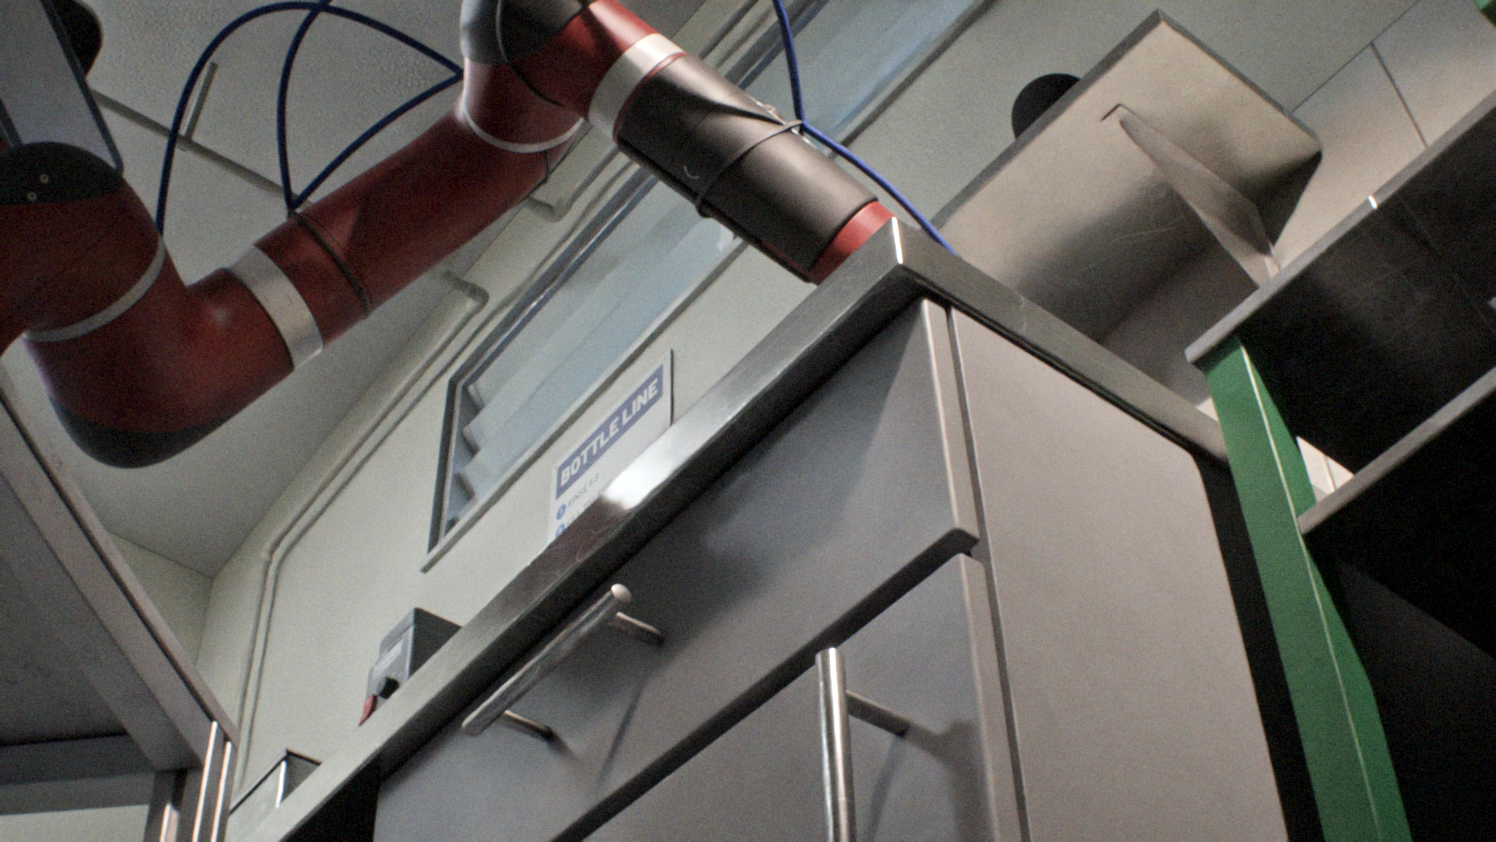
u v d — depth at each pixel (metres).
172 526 4.042
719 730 0.892
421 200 1.464
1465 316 0.967
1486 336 0.979
